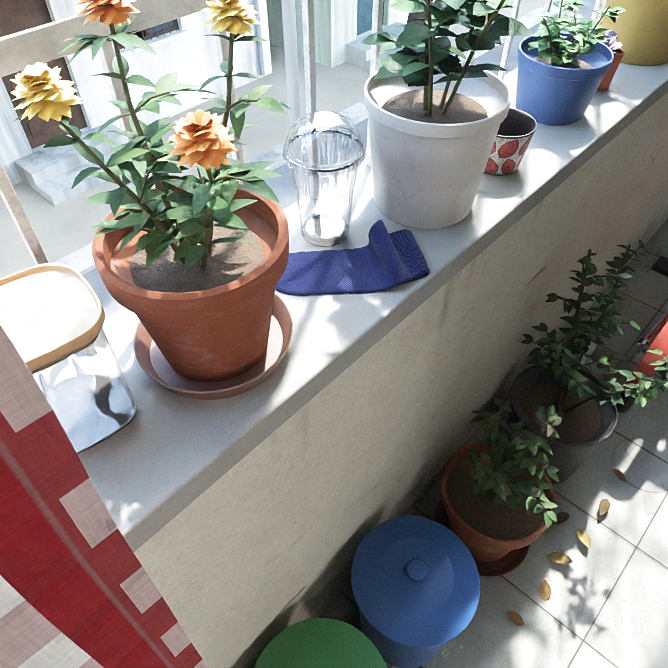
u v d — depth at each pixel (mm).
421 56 682
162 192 456
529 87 953
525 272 1223
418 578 1129
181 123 378
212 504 698
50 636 181
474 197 790
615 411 1495
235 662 1081
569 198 1189
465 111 740
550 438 1471
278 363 609
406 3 675
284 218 541
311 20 654
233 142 514
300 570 1095
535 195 862
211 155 377
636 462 1674
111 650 214
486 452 1331
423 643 1088
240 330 542
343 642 1080
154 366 616
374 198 823
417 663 1274
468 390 1371
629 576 1456
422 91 776
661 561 1482
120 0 404
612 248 1850
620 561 1481
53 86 373
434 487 1619
